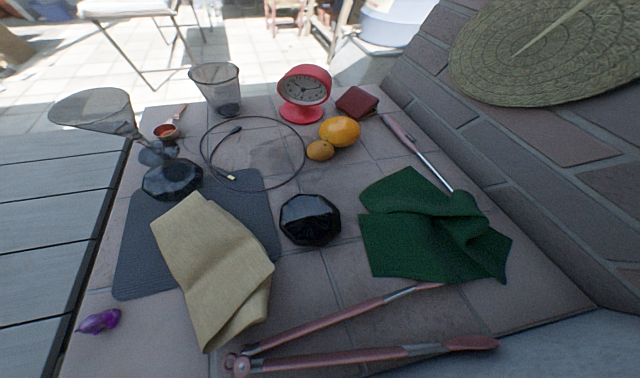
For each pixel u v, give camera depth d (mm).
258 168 366
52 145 464
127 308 235
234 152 390
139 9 1151
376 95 520
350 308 227
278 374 202
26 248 322
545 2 225
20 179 405
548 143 256
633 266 215
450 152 390
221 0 3454
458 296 246
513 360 193
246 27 2819
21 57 2089
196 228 268
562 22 217
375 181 351
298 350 214
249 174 354
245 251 258
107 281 252
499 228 300
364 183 348
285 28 2810
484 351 211
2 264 307
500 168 314
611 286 231
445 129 390
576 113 229
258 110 475
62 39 2489
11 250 320
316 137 419
